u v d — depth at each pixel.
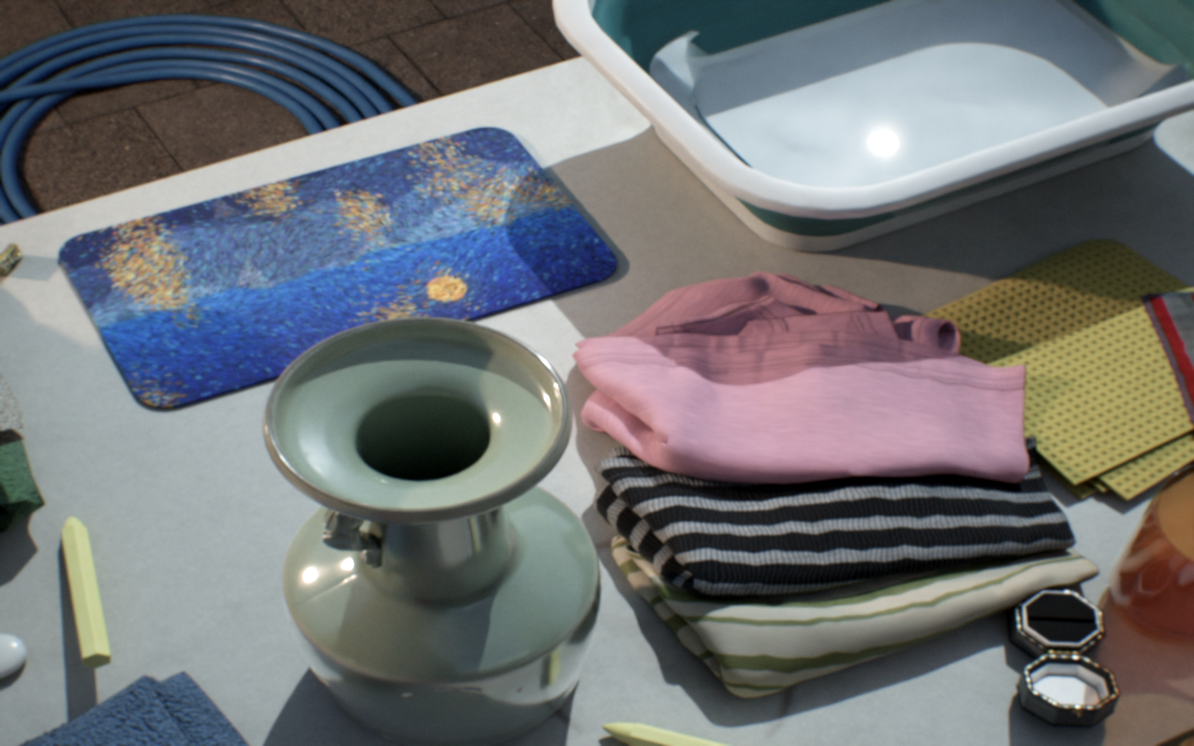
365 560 0.699
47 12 2.280
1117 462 0.923
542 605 0.736
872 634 0.837
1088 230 1.047
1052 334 0.980
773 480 0.878
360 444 0.653
